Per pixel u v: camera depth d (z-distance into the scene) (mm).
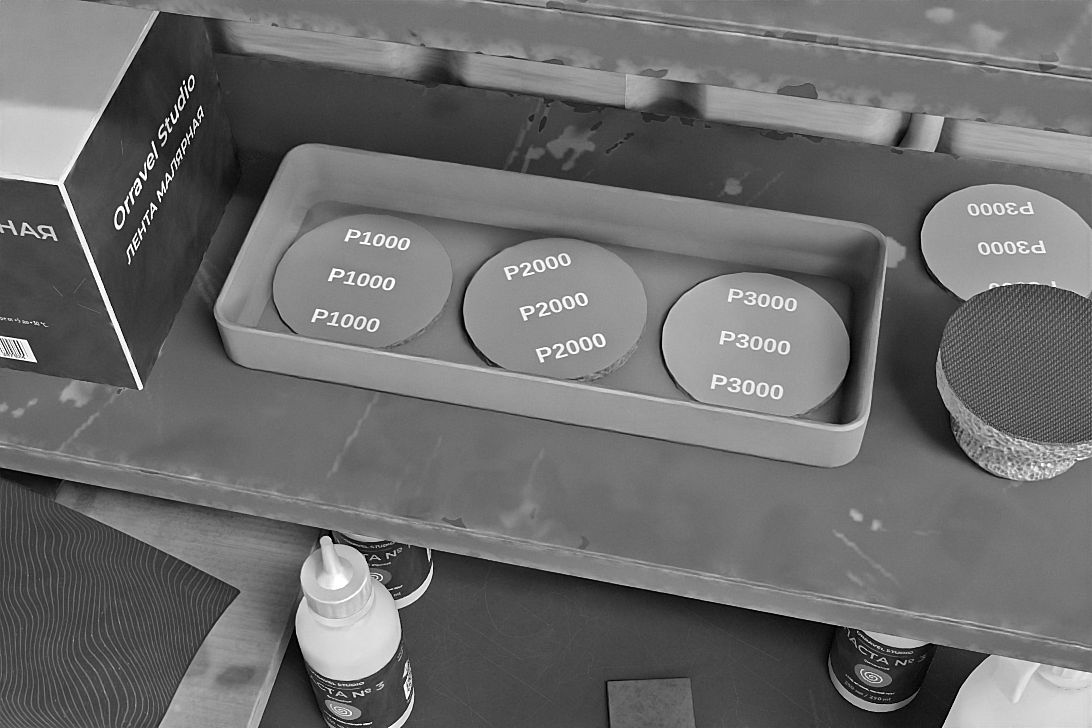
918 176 655
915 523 546
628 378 585
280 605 900
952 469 560
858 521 547
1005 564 535
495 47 361
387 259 622
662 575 543
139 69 544
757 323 597
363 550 861
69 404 588
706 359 586
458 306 609
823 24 338
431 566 923
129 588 800
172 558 835
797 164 661
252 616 896
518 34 356
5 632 765
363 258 623
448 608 921
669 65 353
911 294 613
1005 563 535
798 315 599
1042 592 527
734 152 666
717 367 583
